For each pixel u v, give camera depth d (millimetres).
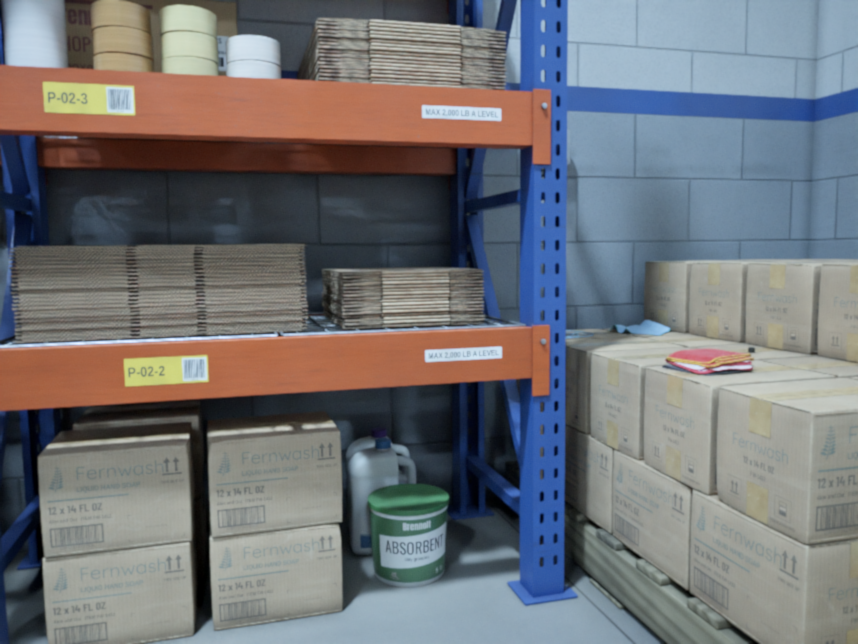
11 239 1719
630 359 1545
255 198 1962
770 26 2340
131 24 1344
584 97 2190
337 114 1381
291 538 1502
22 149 1773
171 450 1412
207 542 1937
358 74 1450
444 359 1485
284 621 1514
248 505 1467
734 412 1187
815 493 1040
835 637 1075
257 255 1453
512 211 2163
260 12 1921
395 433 2130
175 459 1415
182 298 1419
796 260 1998
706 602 1279
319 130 1375
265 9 1923
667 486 1382
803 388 1197
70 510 1368
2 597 1357
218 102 1322
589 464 1686
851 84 2270
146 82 1287
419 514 1636
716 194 2345
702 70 2289
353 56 1445
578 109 2188
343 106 1383
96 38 1344
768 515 1119
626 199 2260
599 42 2187
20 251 1332
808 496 1040
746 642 1190
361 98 1391
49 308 1354
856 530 1067
